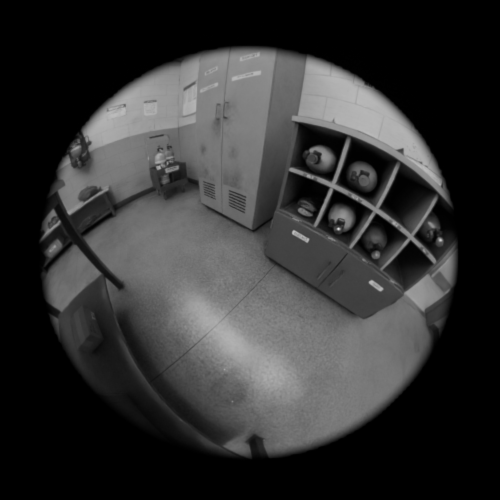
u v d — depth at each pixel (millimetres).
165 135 1292
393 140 338
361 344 589
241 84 410
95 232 1095
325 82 330
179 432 142
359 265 529
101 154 805
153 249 1016
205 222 1328
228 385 459
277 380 489
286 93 445
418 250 359
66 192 584
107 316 397
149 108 876
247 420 317
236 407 372
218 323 697
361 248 560
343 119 491
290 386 461
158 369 444
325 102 469
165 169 1326
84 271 704
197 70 573
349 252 546
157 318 648
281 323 723
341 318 740
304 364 547
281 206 708
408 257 439
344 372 477
